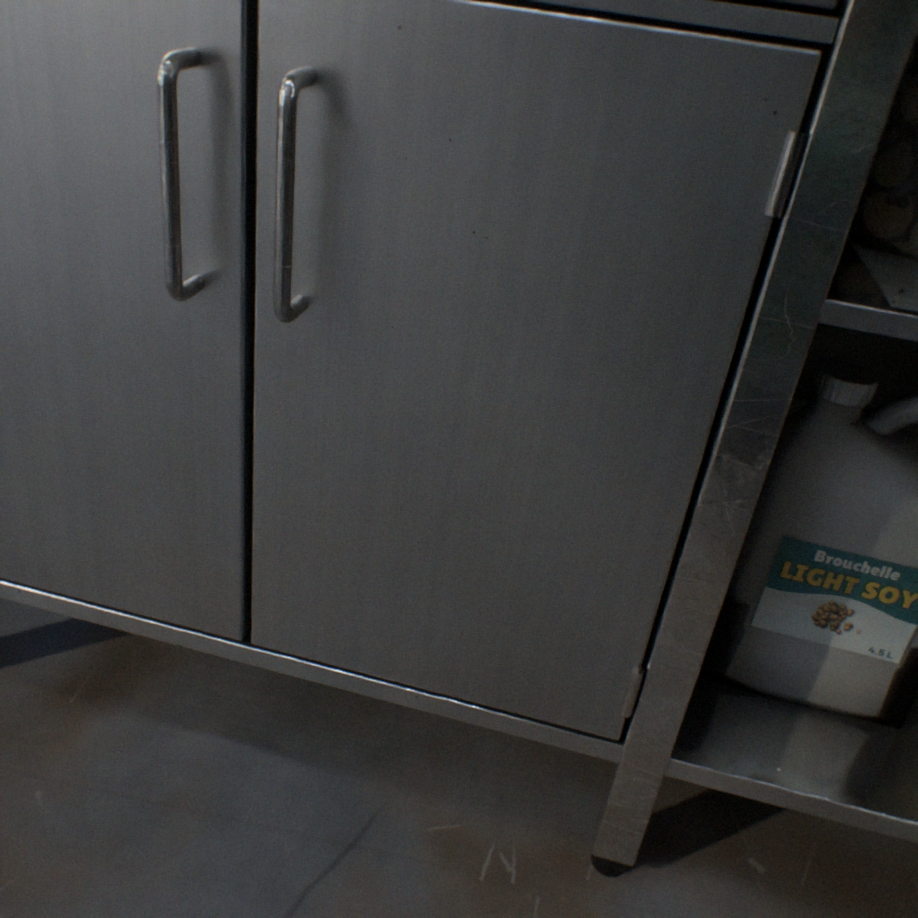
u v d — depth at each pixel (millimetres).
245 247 595
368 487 657
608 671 683
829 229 500
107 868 738
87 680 909
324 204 566
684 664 659
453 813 823
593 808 845
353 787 835
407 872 766
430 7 499
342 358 613
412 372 606
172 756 841
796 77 473
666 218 521
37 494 737
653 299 545
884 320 554
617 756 721
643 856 806
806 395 1082
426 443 628
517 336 576
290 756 857
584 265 545
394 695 747
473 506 643
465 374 597
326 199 564
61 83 570
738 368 549
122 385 667
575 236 538
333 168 554
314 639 739
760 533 718
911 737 760
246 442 671
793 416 729
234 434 663
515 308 568
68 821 771
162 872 741
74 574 770
